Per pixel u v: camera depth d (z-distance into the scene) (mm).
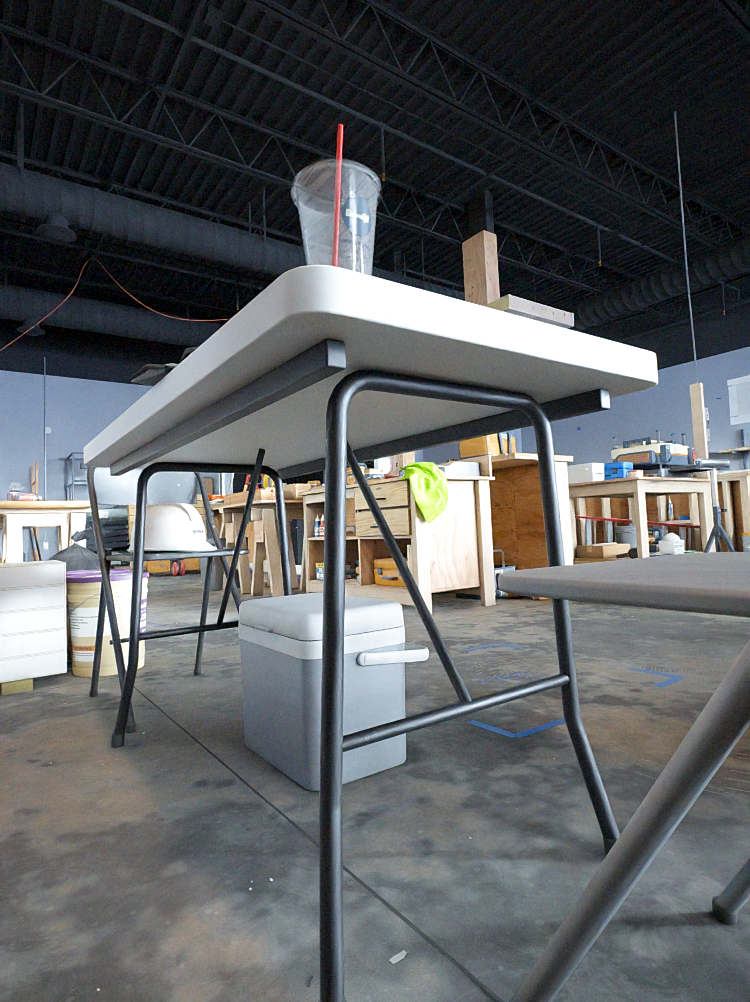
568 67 5179
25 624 1980
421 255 8607
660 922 707
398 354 645
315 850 900
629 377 794
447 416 1021
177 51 4811
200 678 2025
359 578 3816
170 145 5187
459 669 1998
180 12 4475
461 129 5932
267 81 5158
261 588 4675
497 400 820
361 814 1008
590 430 12242
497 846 889
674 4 4586
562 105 5648
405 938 698
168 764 1266
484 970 643
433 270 9084
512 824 953
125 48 4782
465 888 790
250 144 6025
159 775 1210
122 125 4912
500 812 994
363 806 1036
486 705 765
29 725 1579
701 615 2877
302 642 1116
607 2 4544
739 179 6992
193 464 1507
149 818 1025
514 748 1275
